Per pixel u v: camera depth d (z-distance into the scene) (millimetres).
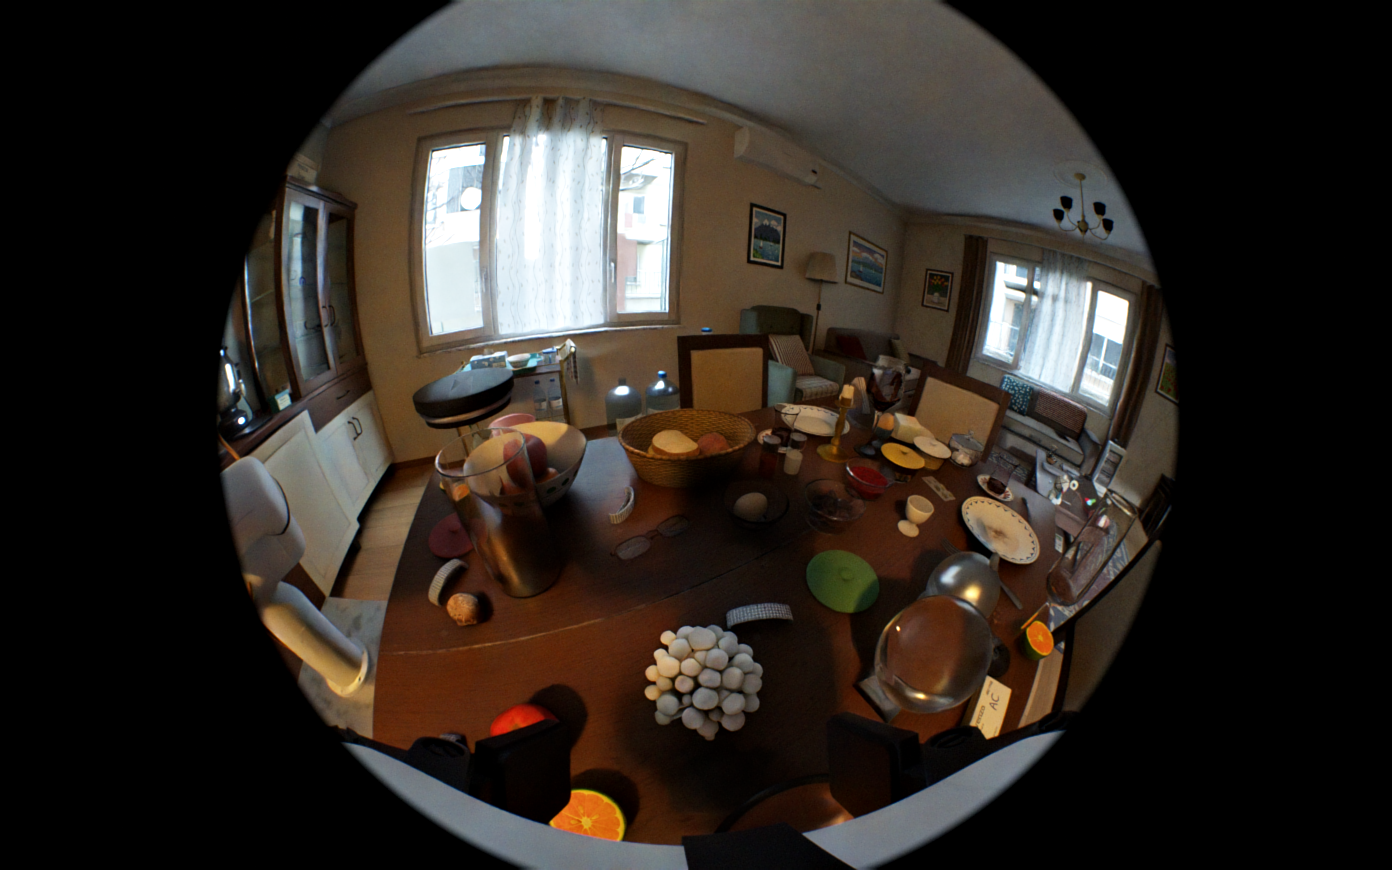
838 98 1172
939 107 829
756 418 806
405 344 1301
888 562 346
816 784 90
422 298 1274
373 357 1182
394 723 79
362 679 142
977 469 562
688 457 461
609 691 197
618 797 101
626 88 1235
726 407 1087
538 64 806
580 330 1943
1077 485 776
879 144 1619
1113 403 1115
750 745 153
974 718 104
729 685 161
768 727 169
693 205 1915
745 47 835
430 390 191
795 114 1519
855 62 754
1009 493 433
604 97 1228
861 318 3422
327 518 598
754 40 763
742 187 2015
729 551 383
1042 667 372
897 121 1198
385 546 910
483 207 1256
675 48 869
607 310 1990
